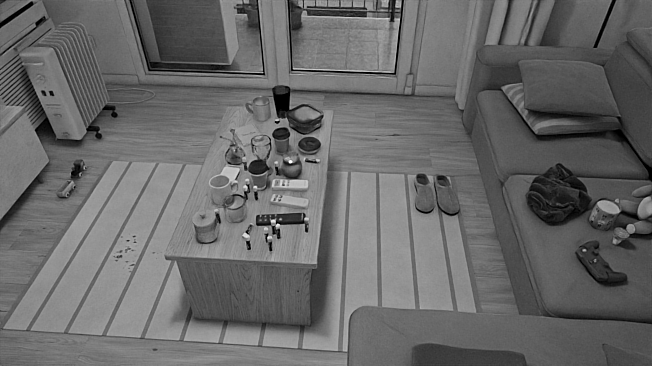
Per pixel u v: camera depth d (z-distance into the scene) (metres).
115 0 3.052
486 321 1.489
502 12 2.644
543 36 3.002
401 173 2.686
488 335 1.448
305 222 1.723
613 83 2.324
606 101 2.056
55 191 2.569
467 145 2.887
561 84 2.120
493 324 1.480
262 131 2.259
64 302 2.025
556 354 1.396
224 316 1.937
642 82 2.117
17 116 2.320
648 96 2.064
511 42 2.800
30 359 1.835
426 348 1.331
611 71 2.356
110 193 2.549
